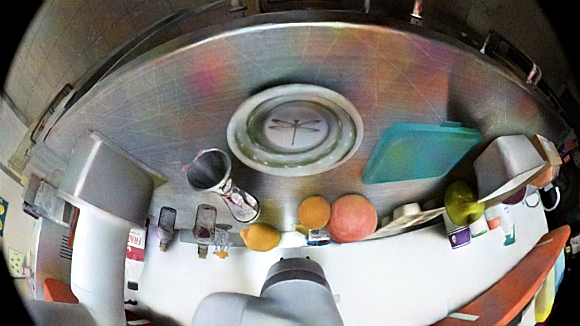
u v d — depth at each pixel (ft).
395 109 0.401
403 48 0.253
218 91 0.350
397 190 0.909
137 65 0.253
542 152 0.302
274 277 0.505
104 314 0.244
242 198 0.667
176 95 0.339
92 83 0.656
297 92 0.282
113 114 0.337
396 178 0.710
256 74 0.323
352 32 0.242
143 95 0.316
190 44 0.248
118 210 0.434
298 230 1.434
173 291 1.480
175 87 0.320
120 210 0.443
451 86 0.305
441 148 0.508
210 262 1.680
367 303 1.358
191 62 0.276
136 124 0.393
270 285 0.468
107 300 0.286
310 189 0.827
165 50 0.252
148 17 1.750
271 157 0.514
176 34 0.361
